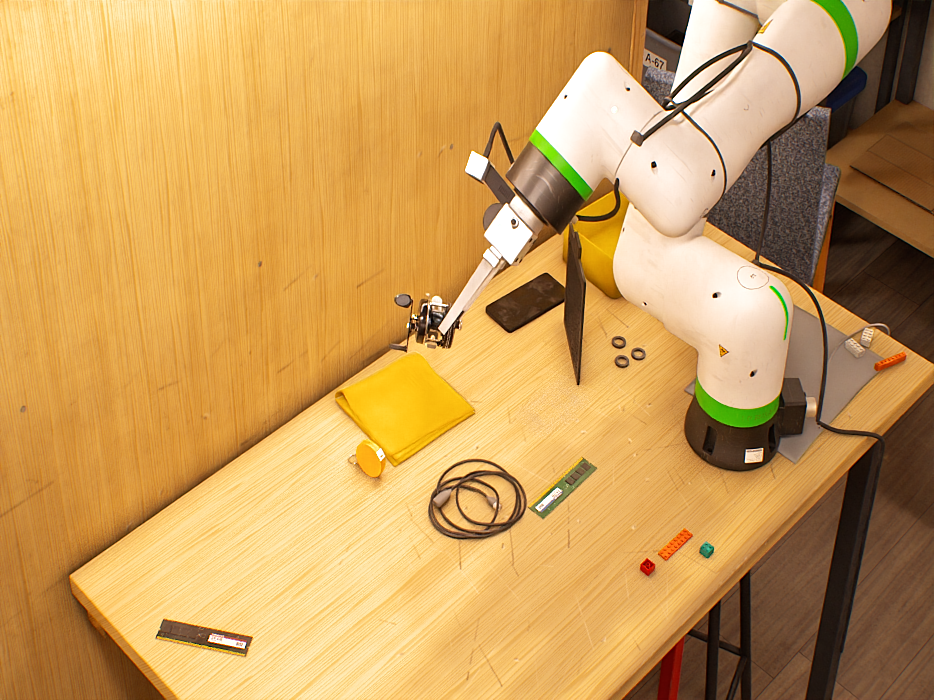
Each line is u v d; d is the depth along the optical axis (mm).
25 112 1824
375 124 2308
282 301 2300
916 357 2566
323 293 2365
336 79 2207
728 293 2252
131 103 1940
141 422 2170
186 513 2253
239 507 2265
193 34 1974
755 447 2344
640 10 2724
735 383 2281
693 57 2276
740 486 2334
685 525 2271
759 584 3415
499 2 2422
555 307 2627
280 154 2178
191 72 1995
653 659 2109
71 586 2168
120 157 1959
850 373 2527
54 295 1963
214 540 2217
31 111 1830
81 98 1878
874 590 3415
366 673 2056
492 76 2480
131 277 2051
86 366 2051
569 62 2627
